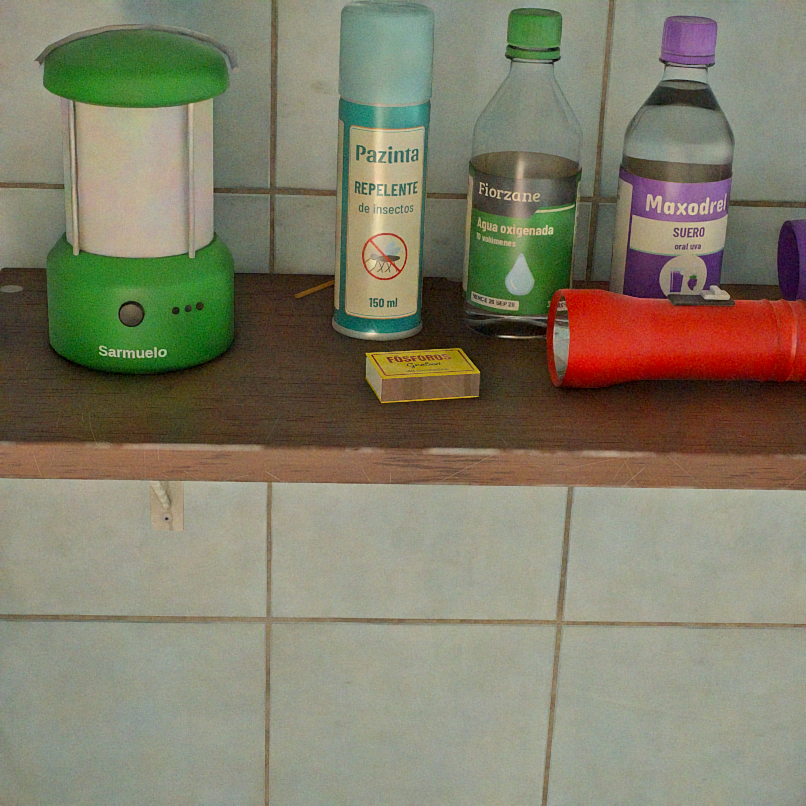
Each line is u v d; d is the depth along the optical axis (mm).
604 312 863
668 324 870
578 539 1136
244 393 865
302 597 1143
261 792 1202
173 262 868
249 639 1154
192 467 806
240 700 1172
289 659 1161
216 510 1115
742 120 1031
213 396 860
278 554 1130
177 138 850
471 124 1024
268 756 1192
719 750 1207
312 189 1036
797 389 901
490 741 1195
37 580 1129
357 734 1187
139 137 842
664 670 1179
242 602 1142
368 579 1141
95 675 1159
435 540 1132
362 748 1192
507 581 1146
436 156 1031
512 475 816
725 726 1199
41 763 1184
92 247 868
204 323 885
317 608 1147
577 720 1191
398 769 1200
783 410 872
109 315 866
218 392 865
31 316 960
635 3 1001
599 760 1205
